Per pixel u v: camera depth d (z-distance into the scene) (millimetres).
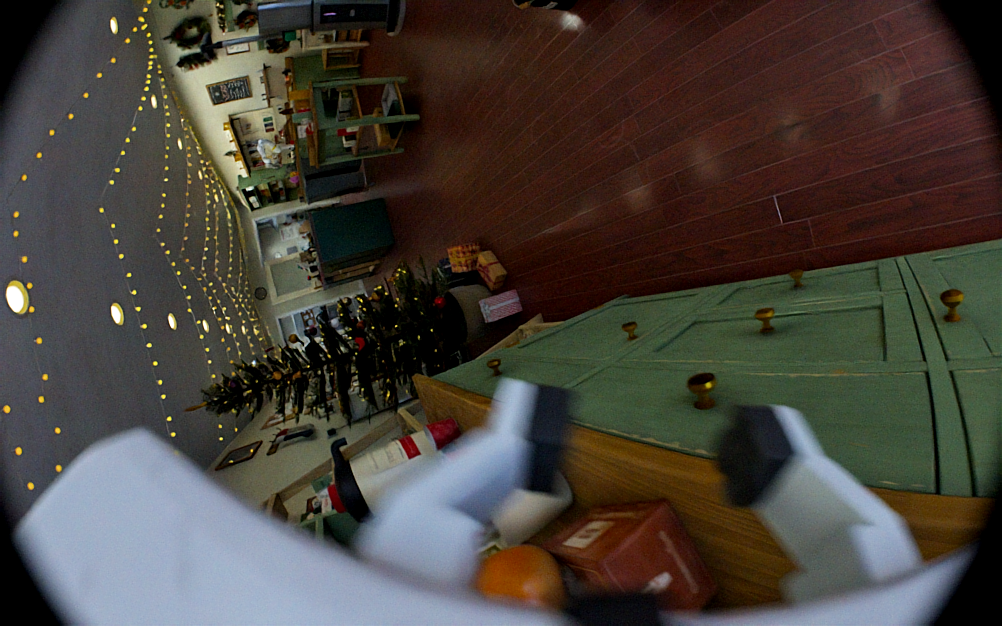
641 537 187
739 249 821
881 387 172
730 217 816
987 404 73
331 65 3283
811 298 438
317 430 2372
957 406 96
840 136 483
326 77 3252
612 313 1001
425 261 3110
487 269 1959
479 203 1979
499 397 550
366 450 1718
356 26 1912
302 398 1717
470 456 51
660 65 813
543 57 1181
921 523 58
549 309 1709
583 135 1176
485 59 1484
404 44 2197
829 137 508
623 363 514
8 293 462
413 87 2280
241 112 3519
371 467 626
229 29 2154
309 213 3376
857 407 173
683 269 1007
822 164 547
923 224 367
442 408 678
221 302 3741
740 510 154
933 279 250
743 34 571
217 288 3697
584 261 1397
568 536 248
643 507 217
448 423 614
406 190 3024
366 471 618
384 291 1875
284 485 1435
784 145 614
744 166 730
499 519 285
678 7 674
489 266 1943
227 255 4603
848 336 283
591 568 181
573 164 1271
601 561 173
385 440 1809
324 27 1790
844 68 405
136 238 1696
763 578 139
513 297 1903
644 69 862
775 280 642
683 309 713
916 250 395
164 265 2166
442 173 2281
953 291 159
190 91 2624
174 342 2077
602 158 1142
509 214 1755
